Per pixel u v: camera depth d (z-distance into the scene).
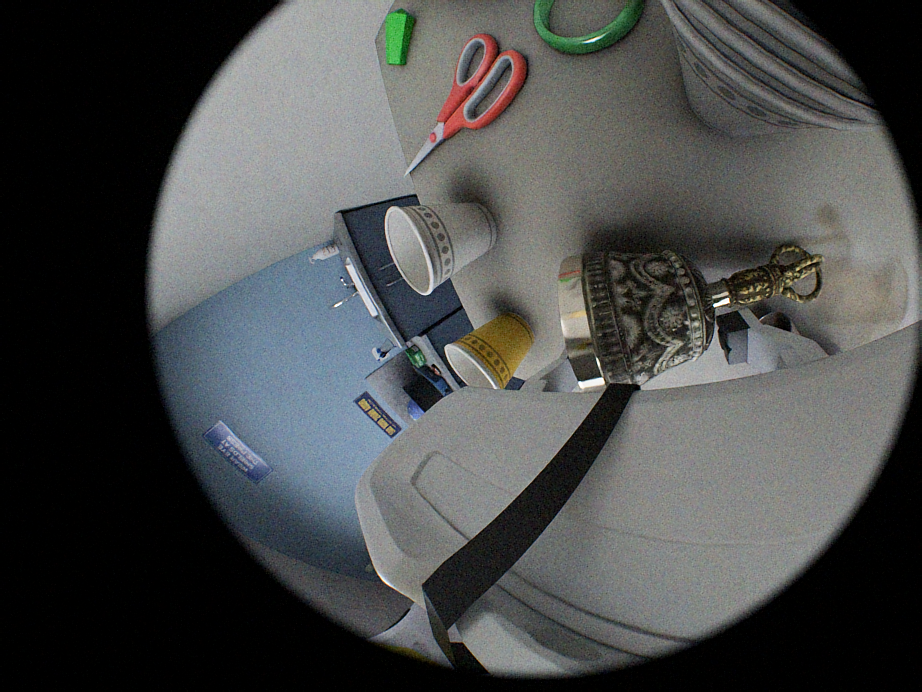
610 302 0.079
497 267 0.212
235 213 0.240
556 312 0.196
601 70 0.080
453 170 0.179
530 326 0.228
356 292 1.122
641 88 0.076
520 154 0.137
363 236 0.807
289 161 0.261
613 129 0.097
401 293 0.977
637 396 0.051
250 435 0.482
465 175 0.175
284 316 0.791
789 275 0.061
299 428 0.757
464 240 0.152
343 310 1.109
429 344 1.061
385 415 1.271
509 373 0.188
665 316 0.074
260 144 0.163
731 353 0.062
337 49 0.117
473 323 0.305
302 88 0.137
